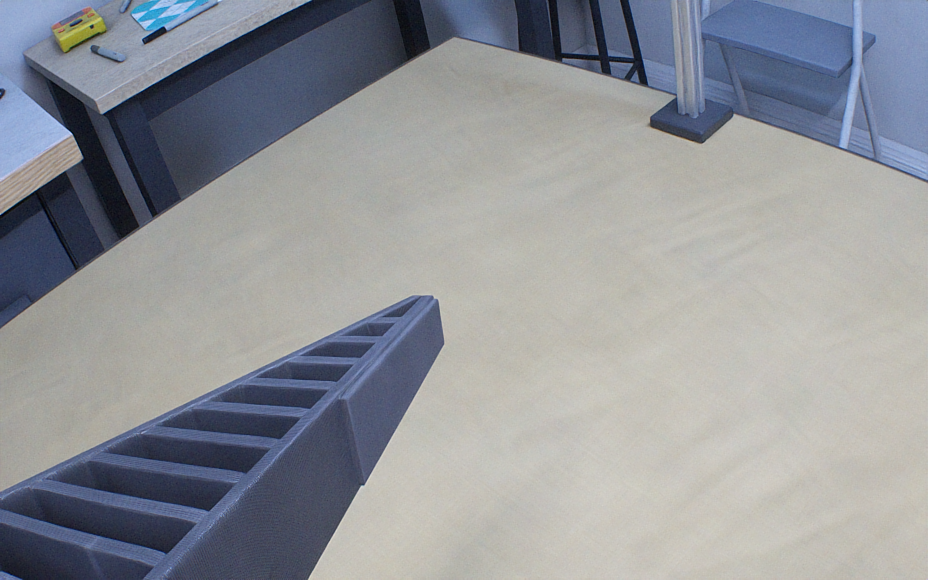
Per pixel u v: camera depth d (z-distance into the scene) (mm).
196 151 1738
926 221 594
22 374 675
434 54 990
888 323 525
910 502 417
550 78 884
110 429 601
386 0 1915
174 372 637
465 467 514
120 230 1592
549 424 527
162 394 620
